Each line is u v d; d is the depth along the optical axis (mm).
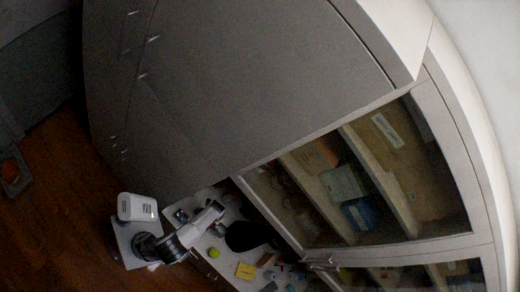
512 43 456
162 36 529
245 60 431
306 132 443
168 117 728
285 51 373
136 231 1312
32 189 1648
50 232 1641
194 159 777
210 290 2217
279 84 418
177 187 1041
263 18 359
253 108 489
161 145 886
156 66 615
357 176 816
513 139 596
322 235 1198
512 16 410
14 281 1267
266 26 365
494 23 472
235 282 1522
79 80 1902
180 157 837
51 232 1647
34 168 1706
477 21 512
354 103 353
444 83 397
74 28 1318
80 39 1472
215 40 444
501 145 644
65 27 1231
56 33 1199
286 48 369
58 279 1540
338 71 340
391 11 324
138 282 1921
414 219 732
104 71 875
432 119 453
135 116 900
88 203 1914
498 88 568
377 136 647
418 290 904
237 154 614
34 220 1584
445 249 594
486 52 543
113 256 1851
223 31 420
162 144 875
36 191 1667
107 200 2014
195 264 2033
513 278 572
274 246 1705
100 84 989
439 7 576
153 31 539
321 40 327
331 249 969
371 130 647
